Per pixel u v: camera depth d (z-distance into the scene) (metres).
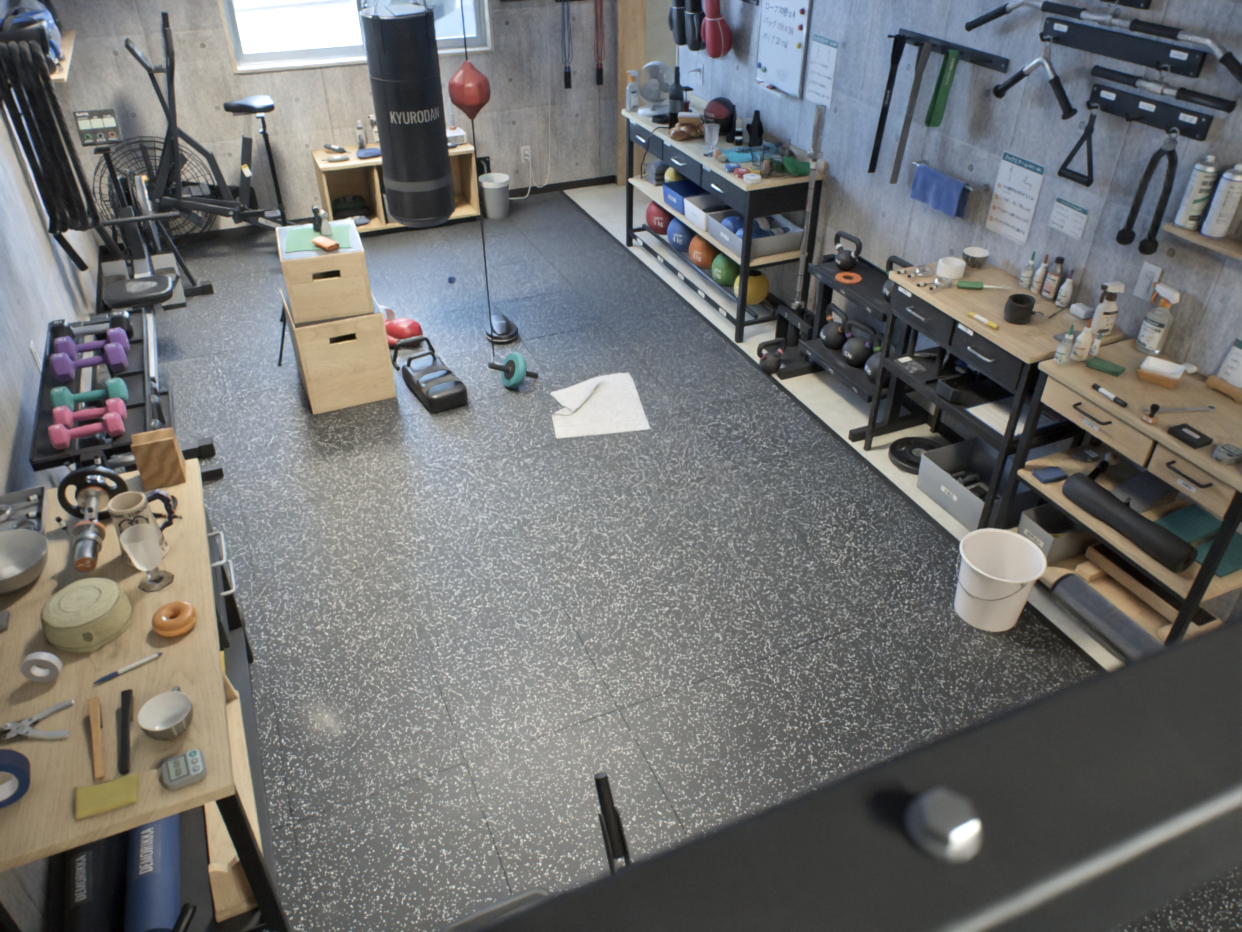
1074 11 3.031
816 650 3.152
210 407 4.420
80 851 2.269
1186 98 2.755
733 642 3.181
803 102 4.625
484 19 6.158
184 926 1.720
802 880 0.298
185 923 1.722
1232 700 0.359
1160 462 2.737
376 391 4.442
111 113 4.498
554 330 5.078
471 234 6.216
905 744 2.837
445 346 4.925
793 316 4.754
